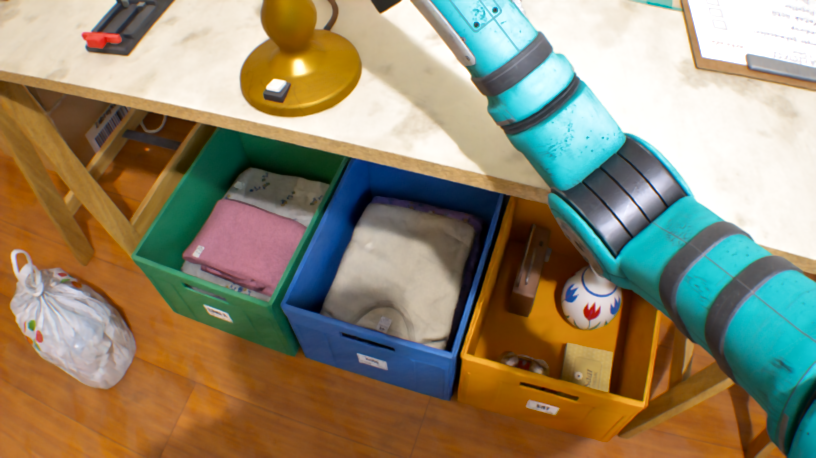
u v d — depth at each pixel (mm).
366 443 1144
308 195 1350
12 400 1189
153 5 702
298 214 1319
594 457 1108
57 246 1433
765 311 277
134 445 1140
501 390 1058
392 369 1130
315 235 1135
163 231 1194
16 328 1296
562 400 1007
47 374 1229
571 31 667
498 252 1111
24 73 673
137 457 1125
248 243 1208
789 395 244
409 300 1167
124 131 1370
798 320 259
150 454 1130
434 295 1166
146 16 688
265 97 590
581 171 415
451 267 1198
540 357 1227
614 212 399
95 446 1136
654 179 396
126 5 711
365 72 634
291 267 1097
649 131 575
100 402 1193
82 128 1451
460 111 596
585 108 401
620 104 597
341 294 1175
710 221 350
